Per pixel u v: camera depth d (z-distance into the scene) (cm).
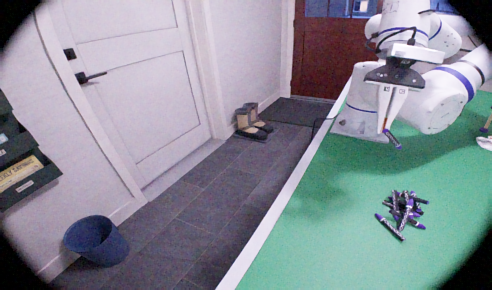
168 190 156.3
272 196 146.9
